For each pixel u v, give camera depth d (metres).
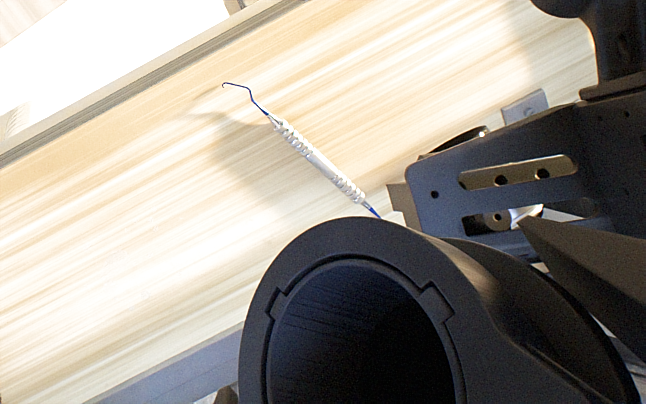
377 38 0.373
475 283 0.052
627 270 0.050
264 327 0.071
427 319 0.077
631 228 0.185
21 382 0.428
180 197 0.394
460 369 0.050
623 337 0.058
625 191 0.186
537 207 0.278
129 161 0.382
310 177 0.399
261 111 0.375
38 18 0.376
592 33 0.187
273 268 0.073
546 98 0.394
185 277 0.414
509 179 0.214
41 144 0.376
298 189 0.401
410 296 0.072
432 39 0.377
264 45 0.367
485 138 0.204
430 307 0.054
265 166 0.393
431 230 0.200
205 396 0.450
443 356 0.081
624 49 0.184
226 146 0.386
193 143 0.383
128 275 0.409
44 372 0.428
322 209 0.408
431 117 0.394
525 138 0.202
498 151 0.203
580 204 0.271
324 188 0.403
